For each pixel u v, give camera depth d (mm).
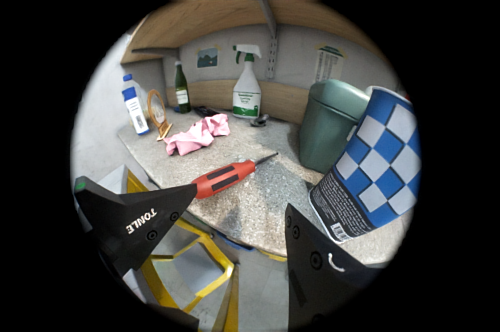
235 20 153
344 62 156
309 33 145
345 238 71
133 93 163
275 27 160
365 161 55
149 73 351
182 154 190
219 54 303
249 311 285
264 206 131
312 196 131
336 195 89
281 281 477
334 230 87
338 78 203
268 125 335
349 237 67
